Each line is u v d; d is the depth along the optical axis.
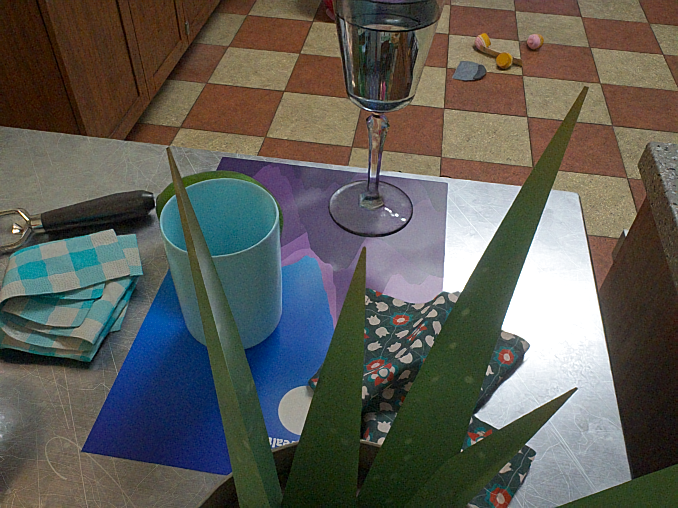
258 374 0.407
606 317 0.633
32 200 0.524
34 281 0.421
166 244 0.349
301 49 2.536
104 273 0.440
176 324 0.434
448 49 2.567
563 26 2.745
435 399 0.195
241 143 2.061
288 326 0.435
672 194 0.504
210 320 0.131
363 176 0.557
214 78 2.353
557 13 2.838
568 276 0.477
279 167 0.564
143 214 0.503
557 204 0.537
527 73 2.441
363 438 0.361
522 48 2.589
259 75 2.377
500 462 0.190
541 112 2.242
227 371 0.138
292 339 0.427
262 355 0.417
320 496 0.214
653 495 0.169
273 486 0.200
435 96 2.301
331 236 0.501
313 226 0.509
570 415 0.391
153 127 2.113
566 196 0.545
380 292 0.460
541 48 2.593
